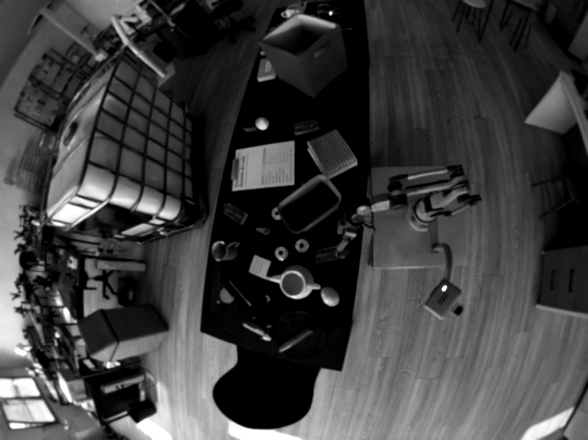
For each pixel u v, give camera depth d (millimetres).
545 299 944
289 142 1032
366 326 1432
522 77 1399
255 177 1039
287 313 866
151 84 1485
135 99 1304
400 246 961
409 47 1801
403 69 1766
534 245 1169
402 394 1226
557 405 577
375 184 1050
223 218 1043
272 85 1148
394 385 1264
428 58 1723
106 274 2087
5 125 1714
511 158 1351
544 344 925
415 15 1877
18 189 2354
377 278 1488
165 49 2643
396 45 1843
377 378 1313
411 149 1607
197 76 2496
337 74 1037
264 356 1115
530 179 1267
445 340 1249
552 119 1101
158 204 1440
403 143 1634
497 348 1094
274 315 885
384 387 1280
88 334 1138
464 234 887
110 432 1664
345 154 880
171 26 2094
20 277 2123
